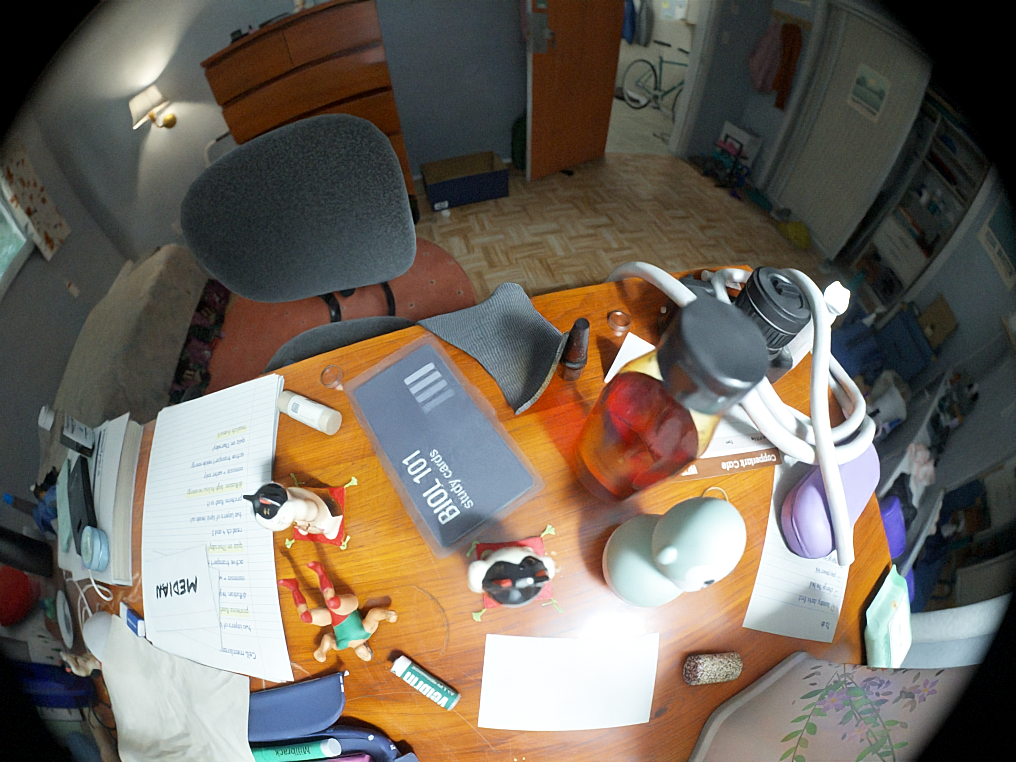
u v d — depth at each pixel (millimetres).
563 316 298
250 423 258
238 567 198
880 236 1031
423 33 1013
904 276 927
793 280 204
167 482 230
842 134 839
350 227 491
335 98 938
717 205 1675
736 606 173
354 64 828
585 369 271
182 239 1473
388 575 204
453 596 197
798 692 96
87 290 926
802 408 241
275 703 144
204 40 505
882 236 1012
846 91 574
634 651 170
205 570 192
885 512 351
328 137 343
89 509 173
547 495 226
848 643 124
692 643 166
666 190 1727
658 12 1704
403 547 213
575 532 213
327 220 472
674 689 151
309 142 344
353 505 228
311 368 287
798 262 1435
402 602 195
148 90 476
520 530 216
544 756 137
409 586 201
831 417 233
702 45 1099
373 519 223
